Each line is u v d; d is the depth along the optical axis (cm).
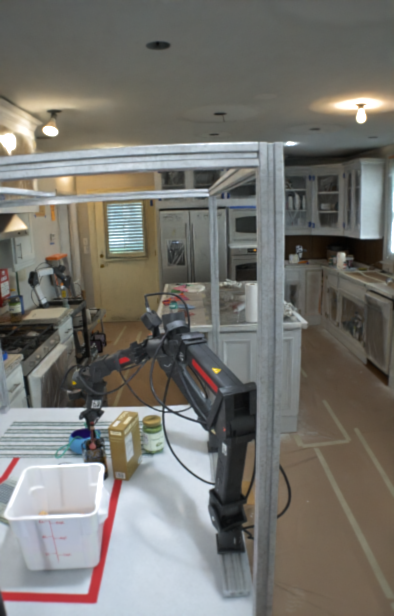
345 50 188.8
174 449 153.4
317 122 364.3
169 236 590.9
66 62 194.3
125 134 400.0
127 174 644.8
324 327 617.3
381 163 516.2
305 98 280.9
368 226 534.3
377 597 177.1
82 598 89.4
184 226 588.1
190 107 303.0
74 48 177.5
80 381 147.3
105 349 556.4
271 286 55.7
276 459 60.5
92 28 158.2
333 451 301.2
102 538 108.8
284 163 642.4
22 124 278.7
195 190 166.4
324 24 160.1
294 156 617.6
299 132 415.2
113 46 178.7
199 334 107.6
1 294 358.7
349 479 266.9
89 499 114.1
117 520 116.0
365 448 301.4
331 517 232.7
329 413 359.7
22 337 299.3
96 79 224.8
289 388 323.3
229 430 89.0
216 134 425.2
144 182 647.7
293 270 615.1
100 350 542.3
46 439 161.1
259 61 205.9
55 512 113.7
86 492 113.7
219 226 588.5
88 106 283.6
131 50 185.0
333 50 189.2
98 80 226.9
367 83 242.0
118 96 263.3
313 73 225.2
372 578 187.6
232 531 99.5
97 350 541.9
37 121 297.0
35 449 153.8
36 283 383.3
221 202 591.2
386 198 519.6
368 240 586.4
